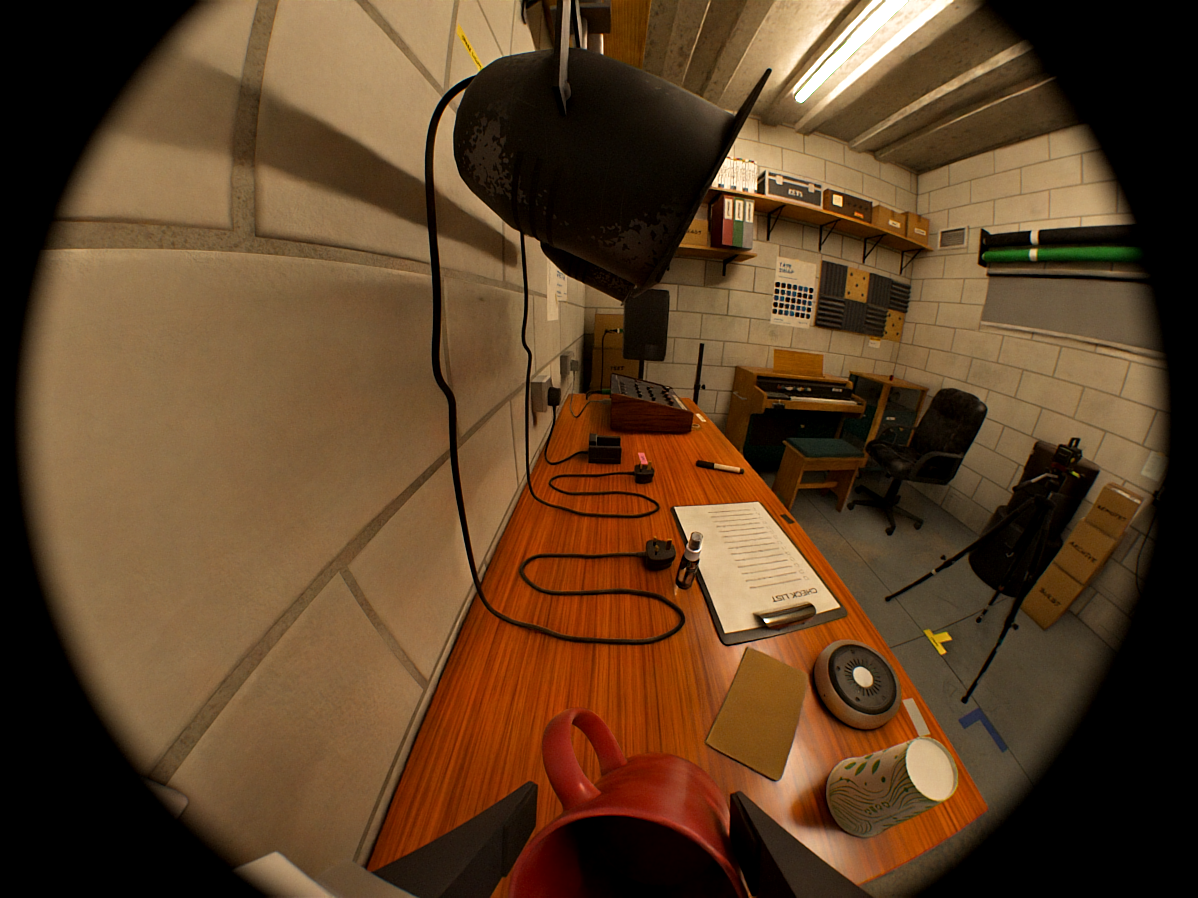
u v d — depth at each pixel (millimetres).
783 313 2234
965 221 1254
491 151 125
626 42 539
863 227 1688
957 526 1439
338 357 173
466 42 212
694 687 266
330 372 167
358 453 198
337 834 77
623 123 107
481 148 126
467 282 366
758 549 473
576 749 206
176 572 61
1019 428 1052
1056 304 707
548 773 75
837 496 1868
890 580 1180
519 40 351
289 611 120
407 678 220
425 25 146
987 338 1279
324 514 161
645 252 153
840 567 1348
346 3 72
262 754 66
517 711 240
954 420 1317
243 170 75
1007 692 408
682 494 656
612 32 502
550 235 169
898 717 170
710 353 2412
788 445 1864
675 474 742
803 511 1883
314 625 135
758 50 980
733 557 460
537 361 811
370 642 184
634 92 101
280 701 92
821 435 2238
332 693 132
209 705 54
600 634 341
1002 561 854
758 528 527
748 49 993
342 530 176
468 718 225
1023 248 851
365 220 173
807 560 435
